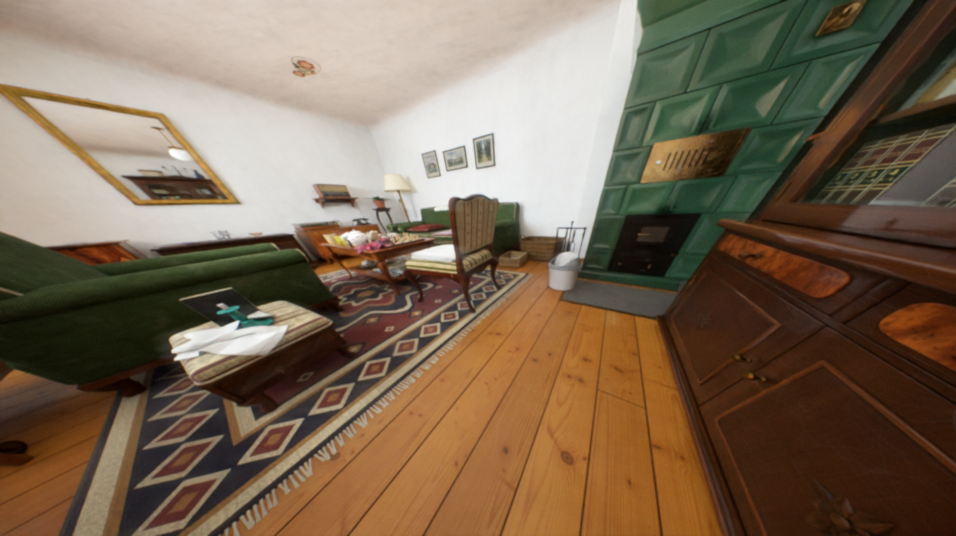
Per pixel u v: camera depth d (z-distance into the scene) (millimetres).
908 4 579
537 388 690
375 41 1434
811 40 678
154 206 1693
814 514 252
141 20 1190
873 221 333
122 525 426
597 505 418
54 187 1376
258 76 1713
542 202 2196
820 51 678
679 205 1093
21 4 1069
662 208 1133
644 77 905
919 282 219
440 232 2410
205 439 586
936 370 206
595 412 601
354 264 2525
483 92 1885
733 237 597
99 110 1424
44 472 534
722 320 532
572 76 1519
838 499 238
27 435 634
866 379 251
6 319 542
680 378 629
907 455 204
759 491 324
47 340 595
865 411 241
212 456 542
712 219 1056
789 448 303
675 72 856
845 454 246
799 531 264
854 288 290
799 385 315
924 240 273
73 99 1341
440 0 1177
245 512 437
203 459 537
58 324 602
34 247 762
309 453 536
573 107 1617
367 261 1843
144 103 1549
